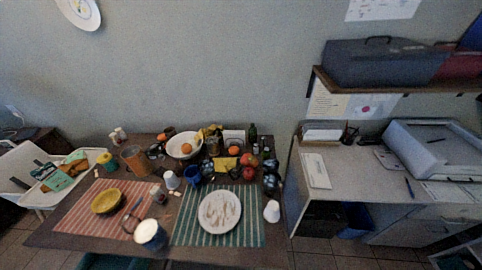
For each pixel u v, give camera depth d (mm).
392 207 1000
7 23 865
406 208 909
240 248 678
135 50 903
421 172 834
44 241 739
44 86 1111
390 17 710
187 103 1107
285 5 722
